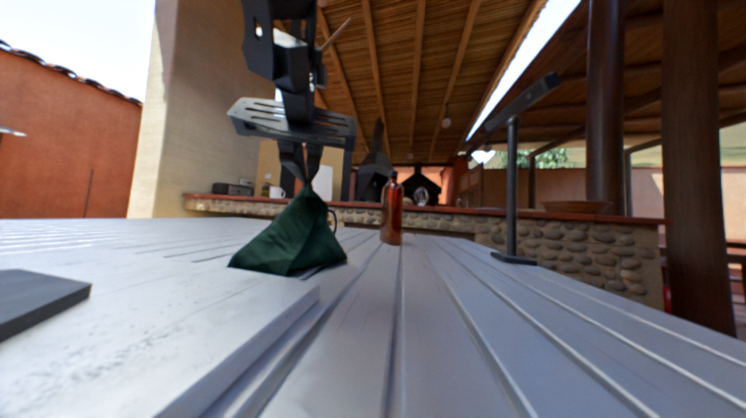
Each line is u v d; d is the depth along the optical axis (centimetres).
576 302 20.1
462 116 354.4
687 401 9.6
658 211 379.7
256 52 15.1
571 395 9.0
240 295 13.0
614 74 107.5
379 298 17.0
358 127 406.0
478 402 8.2
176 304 11.6
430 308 15.9
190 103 154.3
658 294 76.7
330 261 25.8
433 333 12.5
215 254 28.3
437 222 99.6
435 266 30.5
